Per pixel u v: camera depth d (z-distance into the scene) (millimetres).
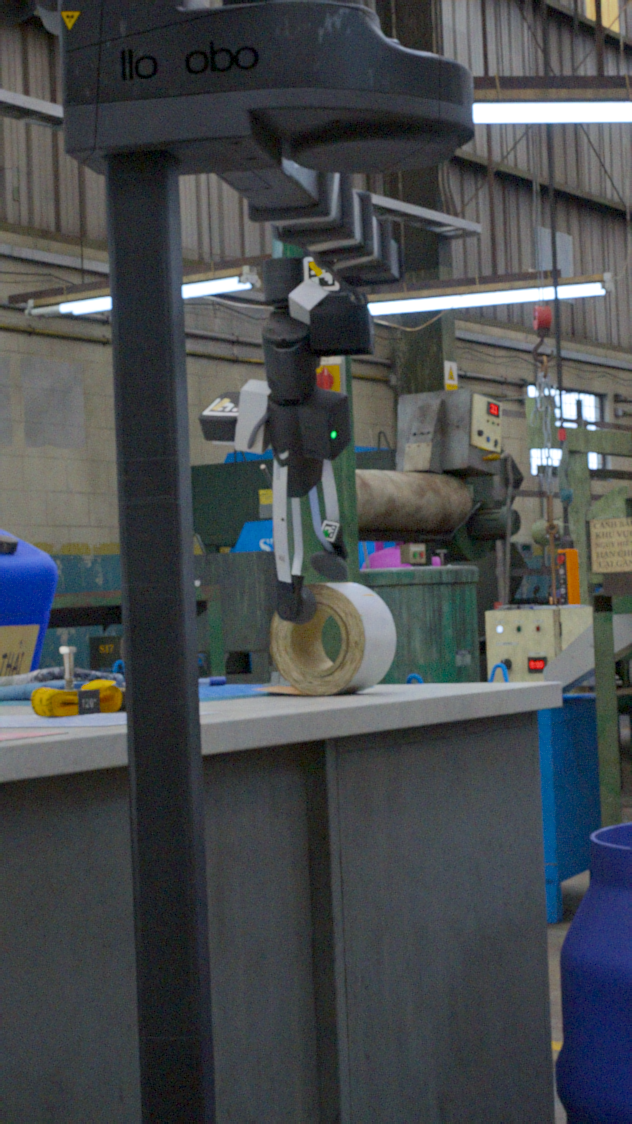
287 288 1880
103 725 1601
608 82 6080
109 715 1767
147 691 1246
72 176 13084
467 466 9079
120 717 1722
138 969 1245
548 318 8163
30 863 1493
